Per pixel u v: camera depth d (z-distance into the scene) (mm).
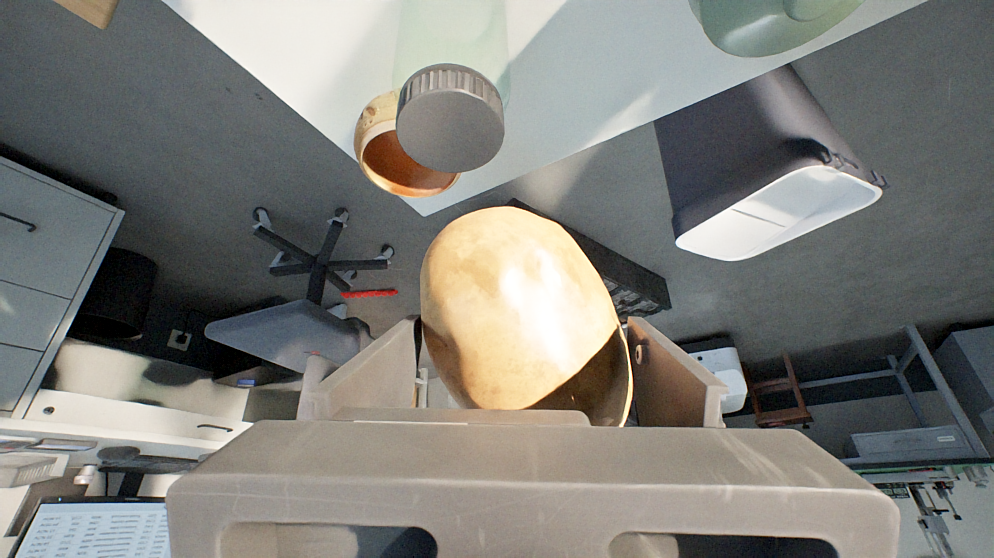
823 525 60
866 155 1471
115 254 1736
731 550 76
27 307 1226
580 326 148
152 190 1483
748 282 2212
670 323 2617
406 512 62
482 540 62
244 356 2049
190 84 1150
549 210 1658
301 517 62
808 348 3097
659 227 1778
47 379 1683
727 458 67
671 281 2171
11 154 1341
